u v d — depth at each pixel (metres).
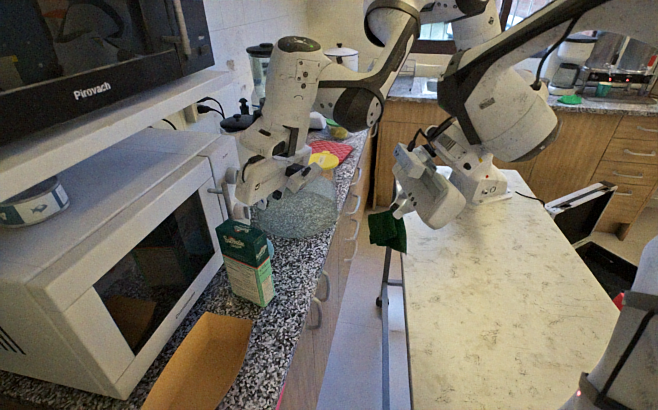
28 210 0.443
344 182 1.094
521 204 1.062
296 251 0.807
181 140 0.704
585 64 2.001
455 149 0.548
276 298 0.685
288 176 0.624
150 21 0.487
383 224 0.638
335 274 1.281
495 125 0.443
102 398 0.518
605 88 1.882
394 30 0.596
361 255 2.101
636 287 0.360
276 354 0.581
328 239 0.846
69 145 0.370
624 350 0.363
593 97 1.902
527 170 2.096
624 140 1.885
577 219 1.868
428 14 0.748
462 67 0.408
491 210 1.033
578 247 1.899
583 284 0.776
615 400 0.352
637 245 2.195
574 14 0.320
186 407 0.507
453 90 0.435
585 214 1.888
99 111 0.463
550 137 0.443
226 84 0.677
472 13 0.713
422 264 0.830
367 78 0.557
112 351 0.463
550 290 0.761
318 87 0.566
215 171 0.673
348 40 2.380
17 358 0.495
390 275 1.956
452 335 0.661
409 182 0.623
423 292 0.754
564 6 0.333
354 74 0.566
